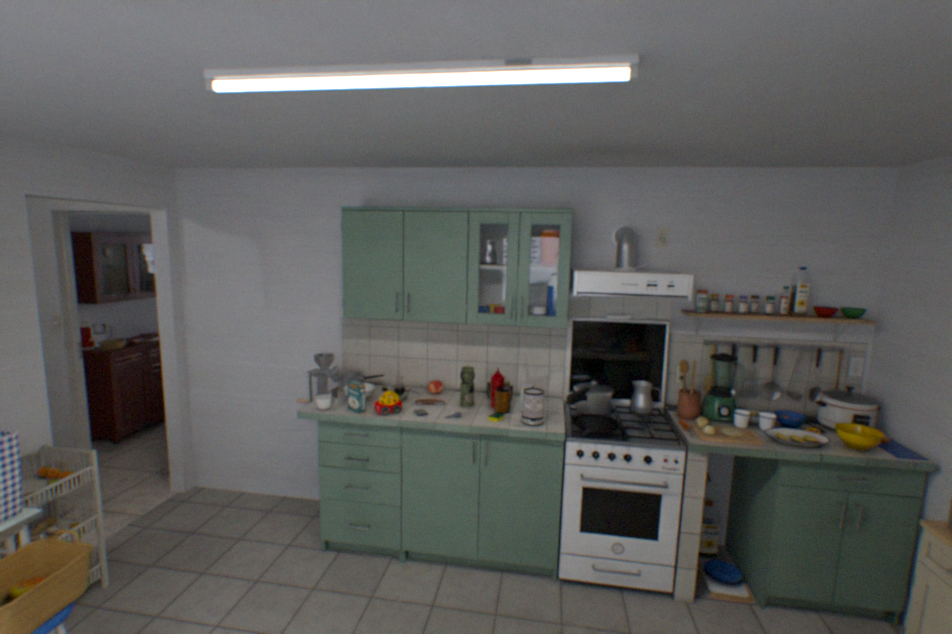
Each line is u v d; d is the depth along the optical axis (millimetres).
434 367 3251
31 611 1723
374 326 3279
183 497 3541
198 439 3640
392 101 1671
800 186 2758
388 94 1593
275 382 3468
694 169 2832
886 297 2717
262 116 1914
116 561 2824
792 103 1586
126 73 1450
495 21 1058
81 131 2265
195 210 3375
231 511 3374
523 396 2658
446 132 2110
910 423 2494
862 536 2419
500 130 2050
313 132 2171
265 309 3399
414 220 2813
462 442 2686
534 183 2987
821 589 2489
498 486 2689
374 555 2934
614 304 3005
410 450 2743
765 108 1648
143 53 1290
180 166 3284
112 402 4323
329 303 3316
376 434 2762
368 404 2919
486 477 2693
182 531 3129
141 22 1105
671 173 2855
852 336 2826
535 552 2711
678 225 2890
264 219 3303
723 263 2881
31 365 2488
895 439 2595
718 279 2898
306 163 3033
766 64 1263
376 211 2841
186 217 3394
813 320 2689
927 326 2412
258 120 1979
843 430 2520
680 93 1513
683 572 2577
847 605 2480
